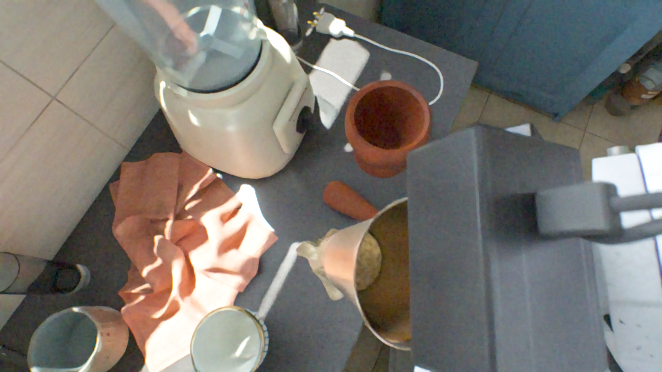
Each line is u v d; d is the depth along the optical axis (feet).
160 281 1.511
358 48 1.909
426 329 0.342
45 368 1.291
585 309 0.335
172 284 1.553
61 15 1.222
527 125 0.612
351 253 0.590
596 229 0.281
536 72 4.189
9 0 1.076
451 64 1.872
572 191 0.299
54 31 1.223
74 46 1.306
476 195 0.306
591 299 0.342
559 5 3.374
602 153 4.737
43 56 1.225
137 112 1.713
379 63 1.879
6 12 1.081
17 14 1.108
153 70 1.693
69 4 1.230
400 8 4.291
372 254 0.774
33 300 1.550
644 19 3.144
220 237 1.489
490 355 0.278
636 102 4.496
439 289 0.333
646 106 4.933
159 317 1.516
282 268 1.577
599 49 3.594
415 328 0.356
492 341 0.280
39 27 1.177
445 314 0.323
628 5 3.106
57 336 1.382
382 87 1.450
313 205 1.658
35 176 1.380
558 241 0.335
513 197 0.317
